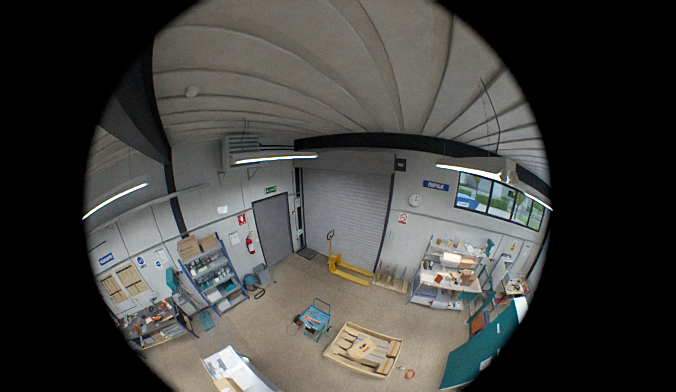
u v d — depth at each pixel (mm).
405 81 513
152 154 498
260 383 504
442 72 275
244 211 2801
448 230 2006
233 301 2306
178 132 939
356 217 3293
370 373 821
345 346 1511
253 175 2854
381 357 998
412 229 2551
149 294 773
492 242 1103
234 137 1772
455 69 175
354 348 1263
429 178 2085
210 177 2052
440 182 1953
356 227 3366
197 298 1816
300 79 656
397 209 2655
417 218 2432
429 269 2140
